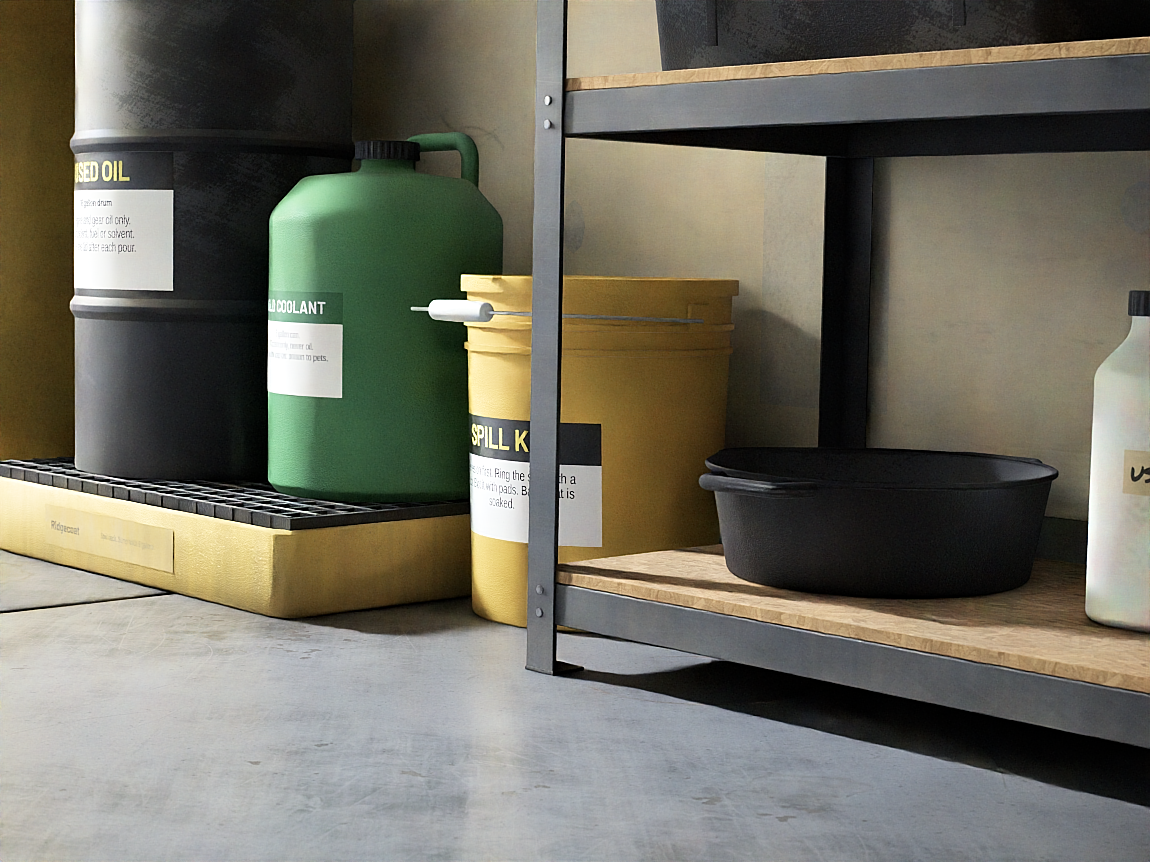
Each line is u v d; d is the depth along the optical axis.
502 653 2.039
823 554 1.802
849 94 1.647
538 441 1.935
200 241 2.515
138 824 1.404
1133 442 1.642
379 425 2.335
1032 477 1.962
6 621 2.158
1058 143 2.013
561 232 1.949
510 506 2.176
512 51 2.650
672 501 2.166
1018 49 1.529
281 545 2.198
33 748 1.611
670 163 2.452
